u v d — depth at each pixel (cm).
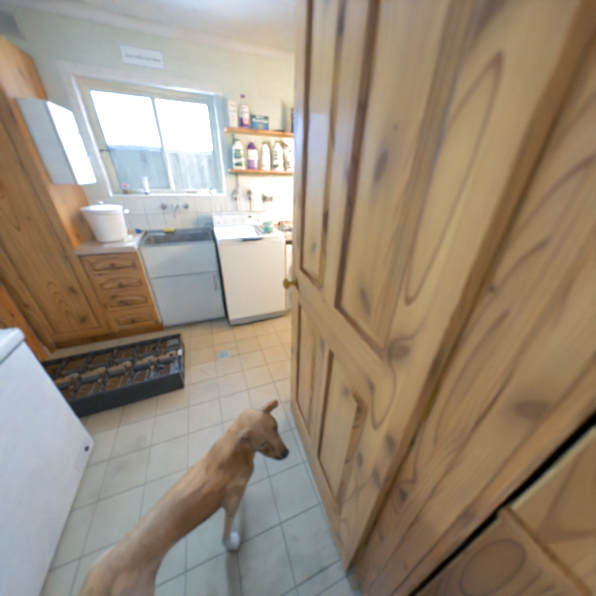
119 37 171.2
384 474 56.9
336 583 92.9
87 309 194.9
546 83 21.6
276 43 195.0
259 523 107.9
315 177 72.2
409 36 34.7
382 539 71.2
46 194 154.6
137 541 66.4
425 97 33.6
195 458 131.4
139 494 116.2
